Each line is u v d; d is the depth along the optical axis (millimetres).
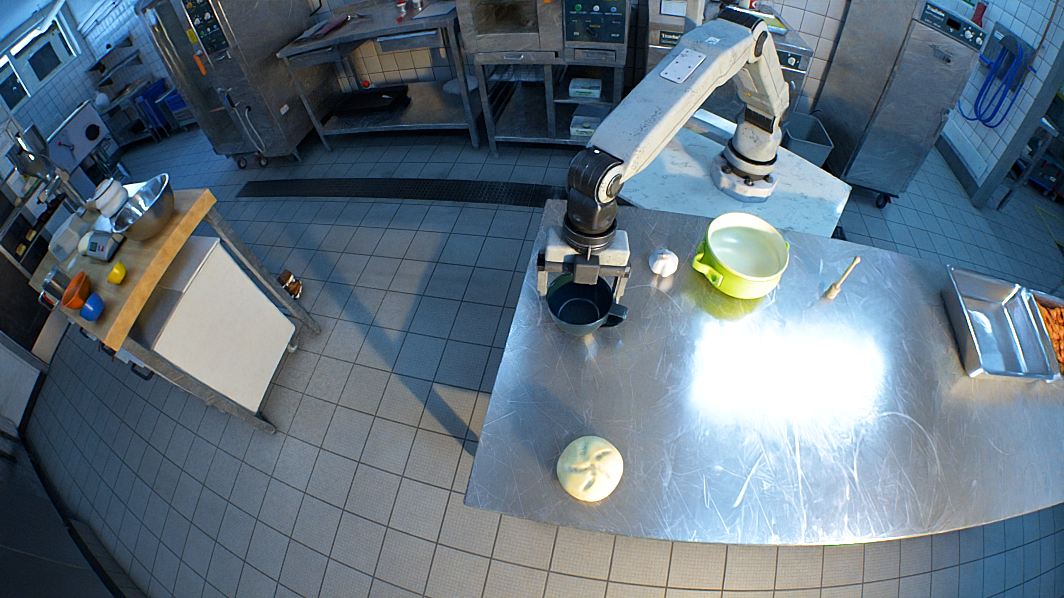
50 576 437
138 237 808
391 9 2014
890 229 1846
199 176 2803
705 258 629
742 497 457
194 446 1374
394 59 2602
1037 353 433
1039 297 498
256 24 1768
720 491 466
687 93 405
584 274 505
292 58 1908
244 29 1695
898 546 957
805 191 887
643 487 482
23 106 1847
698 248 652
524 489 492
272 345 1461
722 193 889
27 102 1895
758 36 429
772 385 544
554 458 514
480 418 1439
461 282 1810
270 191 2451
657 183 918
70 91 2606
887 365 534
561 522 464
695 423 525
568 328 581
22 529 473
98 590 621
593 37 1544
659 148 433
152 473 1276
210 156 3004
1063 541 597
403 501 1268
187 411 1479
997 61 1348
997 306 559
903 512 395
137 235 799
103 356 1701
